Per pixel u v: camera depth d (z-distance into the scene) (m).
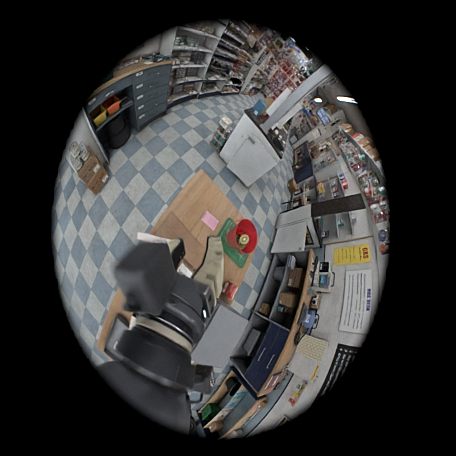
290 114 0.766
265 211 2.066
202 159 1.566
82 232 0.606
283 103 0.678
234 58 1.091
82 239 0.599
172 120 1.395
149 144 1.186
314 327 0.909
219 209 0.686
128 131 0.942
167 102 1.236
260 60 1.470
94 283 0.633
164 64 0.531
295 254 1.555
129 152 1.029
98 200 0.776
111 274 0.794
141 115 0.926
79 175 0.383
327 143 2.340
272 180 2.393
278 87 3.299
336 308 0.759
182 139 1.447
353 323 0.400
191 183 0.622
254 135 1.156
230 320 0.389
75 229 0.531
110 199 0.877
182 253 0.137
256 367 0.837
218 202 0.690
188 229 0.580
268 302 1.709
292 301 1.175
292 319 1.307
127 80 0.355
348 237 1.007
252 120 1.021
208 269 0.084
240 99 2.605
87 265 0.608
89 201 0.691
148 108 0.939
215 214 0.669
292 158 3.633
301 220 1.583
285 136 1.467
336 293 0.872
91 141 0.437
